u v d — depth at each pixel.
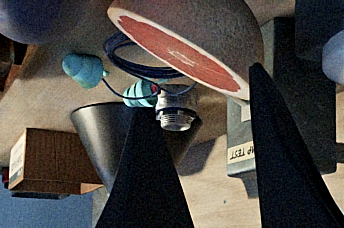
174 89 0.589
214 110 0.693
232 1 0.333
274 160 0.128
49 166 0.820
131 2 0.328
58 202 1.776
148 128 0.169
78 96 0.648
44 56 0.523
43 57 0.526
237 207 0.781
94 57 0.509
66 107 0.698
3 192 2.748
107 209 0.153
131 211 0.152
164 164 0.171
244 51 0.329
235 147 0.453
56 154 0.827
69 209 1.652
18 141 0.877
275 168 0.127
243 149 0.442
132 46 0.490
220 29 0.320
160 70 0.510
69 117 0.748
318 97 0.430
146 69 0.503
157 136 0.172
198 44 0.316
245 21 0.333
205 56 0.328
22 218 2.270
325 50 0.335
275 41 0.419
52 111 0.720
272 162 0.128
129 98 0.544
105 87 0.611
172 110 0.590
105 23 0.445
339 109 0.613
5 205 2.661
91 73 0.502
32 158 0.812
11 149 0.959
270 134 0.133
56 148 0.828
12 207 2.493
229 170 0.459
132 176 0.156
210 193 0.854
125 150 0.161
